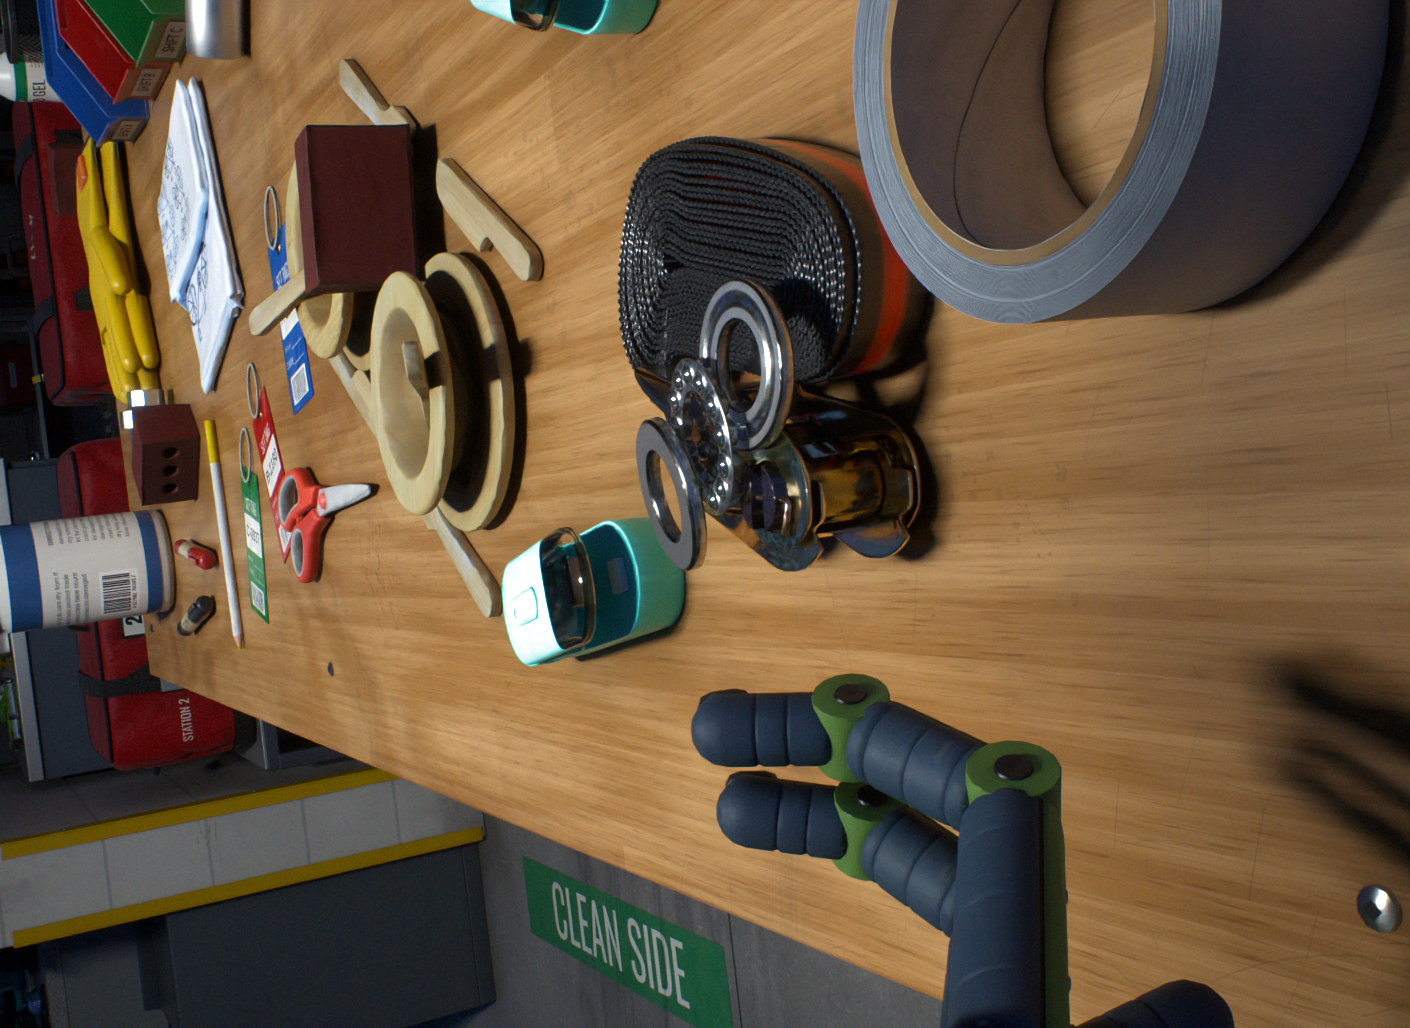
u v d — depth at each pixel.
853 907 0.476
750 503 0.414
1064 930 0.226
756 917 0.534
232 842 3.170
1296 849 0.319
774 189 0.418
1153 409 0.340
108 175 1.549
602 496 0.609
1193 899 0.347
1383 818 0.299
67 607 1.525
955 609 0.413
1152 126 0.273
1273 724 0.320
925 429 0.415
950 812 0.257
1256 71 0.264
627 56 0.546
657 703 0.585
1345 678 0.303
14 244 10.292
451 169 0.702
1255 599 0.321
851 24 0.424
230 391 1.224
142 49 1.191
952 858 0.265
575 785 0.669
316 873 3.247
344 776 3.283
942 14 0.340
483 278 0.681
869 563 0.447
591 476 0.616
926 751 0.262
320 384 0.974
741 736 0.278
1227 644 0.329
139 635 3.168
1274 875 0.325
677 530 0.458
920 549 0.424
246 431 1.181
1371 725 0.299
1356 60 0.275
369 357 0.830
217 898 3.148
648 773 0.600
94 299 1.543
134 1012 3.786
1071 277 0.295
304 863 3.240
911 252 0.339
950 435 0.406
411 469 0.724
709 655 0.543
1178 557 0.339
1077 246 0.293
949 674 0.418
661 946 2.663
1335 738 0.307
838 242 0.392
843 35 0.428
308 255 0.737
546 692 0.687
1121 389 0.348
